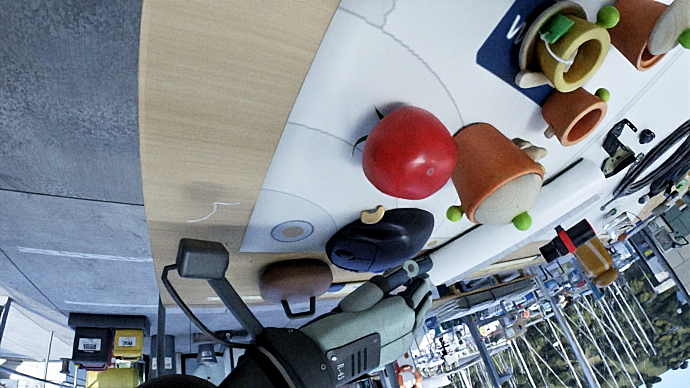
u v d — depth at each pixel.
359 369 0.168
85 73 0.729
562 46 0.150
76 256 1.419
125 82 0.809
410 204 0.317
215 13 0.121
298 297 0.349
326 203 0.271
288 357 0.137
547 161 0.336
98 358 1.957
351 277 0.457
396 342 0.185
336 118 0.195
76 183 1.034
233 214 0.247
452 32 0.164
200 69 0.141
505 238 0.385
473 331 4.031
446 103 0.211
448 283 0.482
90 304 1.974
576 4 0.149
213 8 0.119
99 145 0.945
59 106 0.766
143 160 0.173
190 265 0.129
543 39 0.159
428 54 0.173
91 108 0.824
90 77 0.745
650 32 0.140
